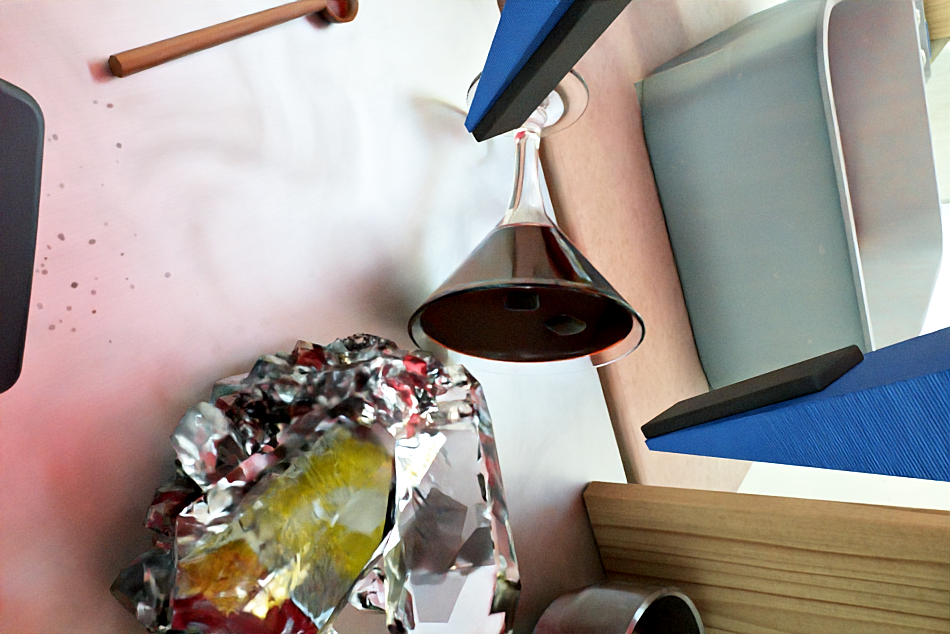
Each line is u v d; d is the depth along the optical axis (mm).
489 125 112
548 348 392
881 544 396
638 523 481
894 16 770
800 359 593
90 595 259
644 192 593
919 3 1869
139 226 279
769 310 591
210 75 305
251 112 319
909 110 797
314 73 346
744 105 536
